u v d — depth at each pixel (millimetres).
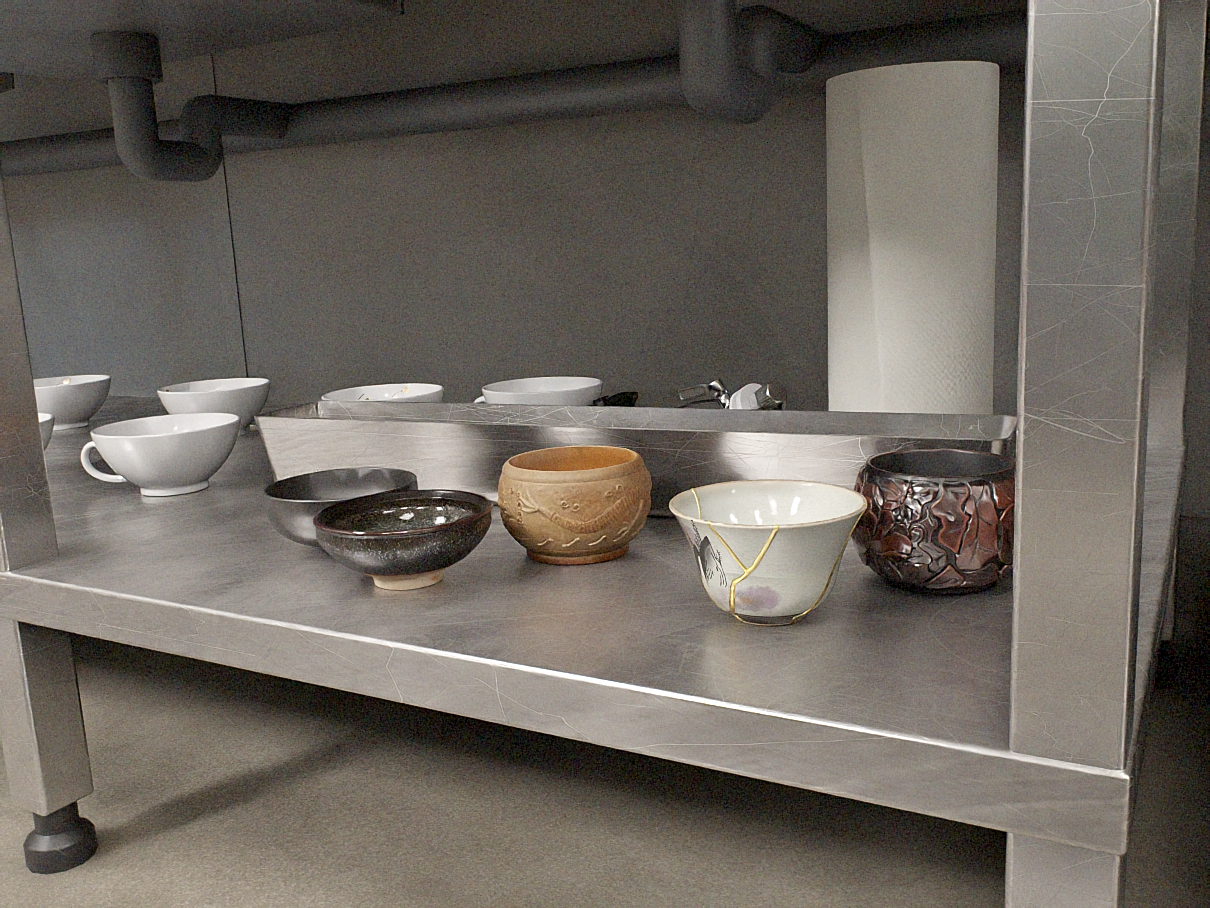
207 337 1515
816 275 1067
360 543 538
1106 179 317
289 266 1413
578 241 1193
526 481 586
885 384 715
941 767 374
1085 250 323
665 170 1126
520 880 651
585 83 1028
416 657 487
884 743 383
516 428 713
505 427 716
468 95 1096
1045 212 326
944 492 498
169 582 604
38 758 666
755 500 536
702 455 661
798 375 1096
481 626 509
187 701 943
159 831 728
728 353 1130
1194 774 736
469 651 477
